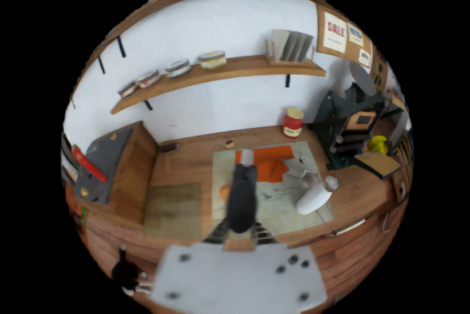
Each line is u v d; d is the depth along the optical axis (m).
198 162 0.667
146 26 0.251
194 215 0.519
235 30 0.347
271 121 0.733
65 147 1.003
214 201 0.546
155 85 0.383
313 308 0.491
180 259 0.071
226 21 0.314
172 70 0.351
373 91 0.325
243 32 0.355
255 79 0.525
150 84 0.375
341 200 0.469
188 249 0.080
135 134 0.569
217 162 0.653
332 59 0.410
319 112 0.611
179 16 0.264
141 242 1.103
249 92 0.579
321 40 0.336
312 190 0.352
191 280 0.057
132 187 0.509
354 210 0.428
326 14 0.211
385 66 0.791
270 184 0.562
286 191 0.535
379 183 0.455
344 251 0.840
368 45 0.233
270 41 0.366
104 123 0.574
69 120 0.377
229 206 0.121
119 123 0.609
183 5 0.224
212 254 0.079
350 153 0.547
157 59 0.392
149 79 0.360
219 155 0.676
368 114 0.388
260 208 0.510
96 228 1.119
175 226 0.495
